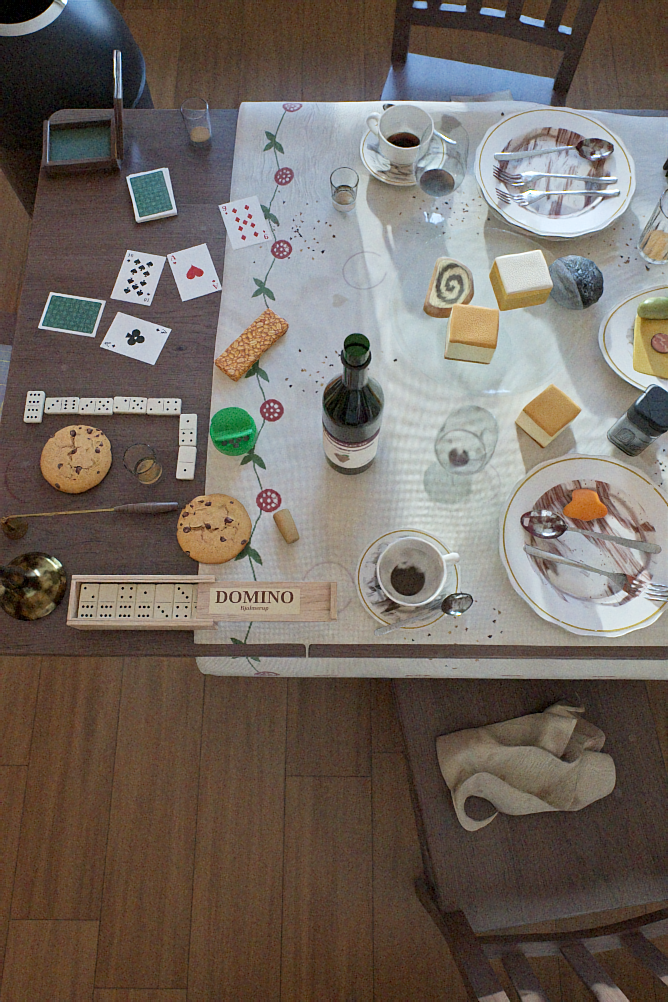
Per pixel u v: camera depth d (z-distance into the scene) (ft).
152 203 3.681
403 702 3.922
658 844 3.704
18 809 5.151
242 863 5.038
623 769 3.814
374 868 5.024
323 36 7.325
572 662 3.069
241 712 5.343
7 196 6.751
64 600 3.095
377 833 5.091
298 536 3.118
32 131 4.430
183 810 5.143
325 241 3.632
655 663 3.069
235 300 3.532
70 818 5.131
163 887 4.995
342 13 7.417
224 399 3.372
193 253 3.617
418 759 3.834
